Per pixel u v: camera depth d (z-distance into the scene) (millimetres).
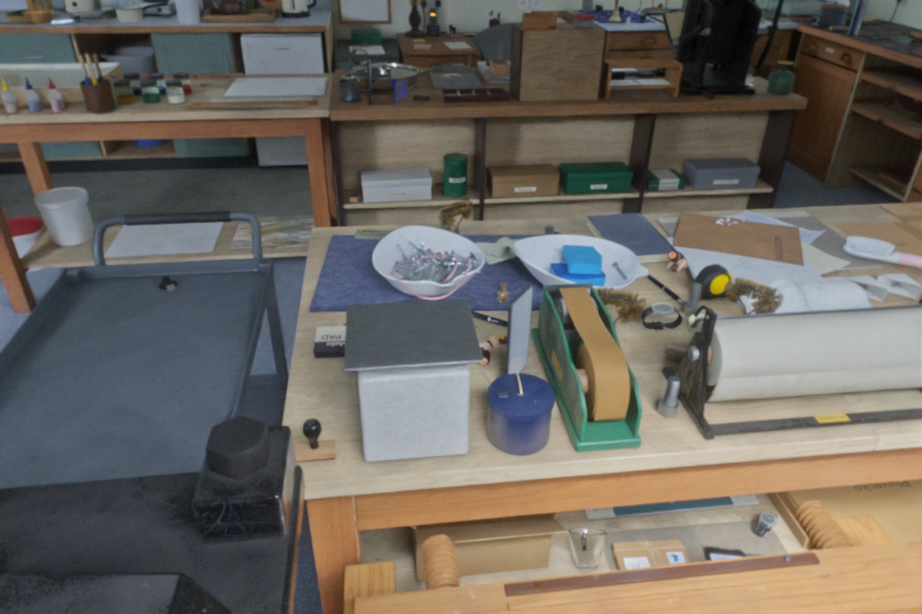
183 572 574
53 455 1062
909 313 1054
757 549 1659
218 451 581
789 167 4665
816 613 799
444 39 4577
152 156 4371
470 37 4653
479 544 1533
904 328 1032
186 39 4028
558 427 1042
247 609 545
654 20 4482
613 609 800
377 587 925
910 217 1741
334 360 1184
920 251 1573
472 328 949
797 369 1017
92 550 592
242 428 606
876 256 1508
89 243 3086
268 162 4441
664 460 1001
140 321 1394
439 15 4760
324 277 1430
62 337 1341
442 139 2859
